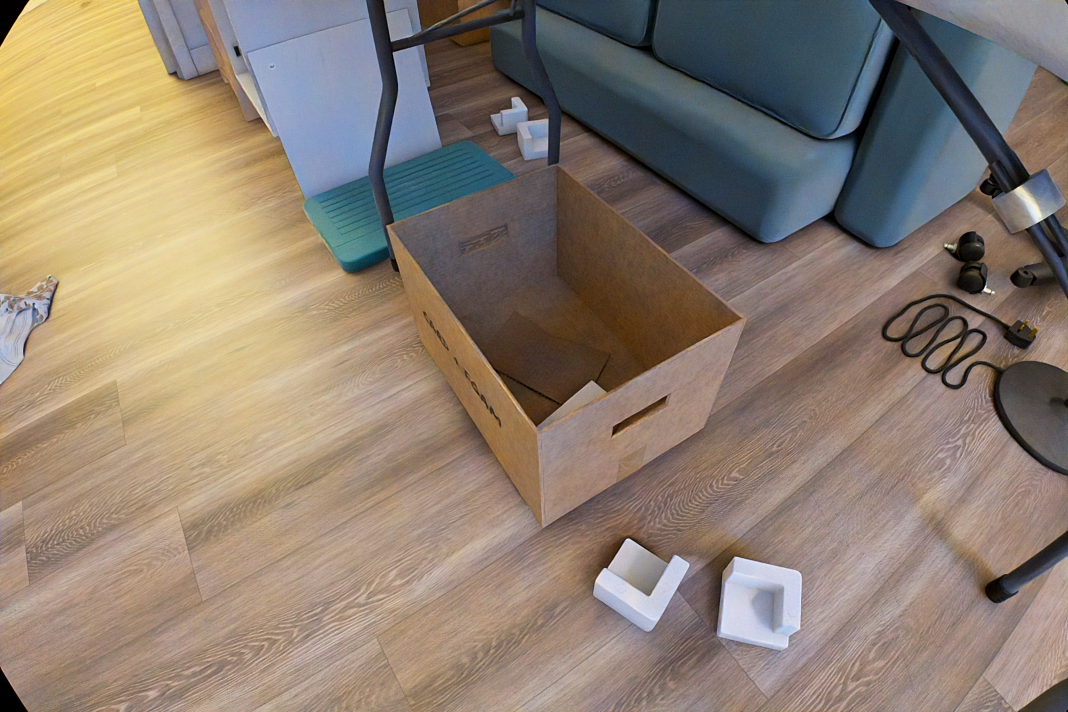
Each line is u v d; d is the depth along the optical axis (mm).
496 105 1535
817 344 941
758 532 728
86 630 638
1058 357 911
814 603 664
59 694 578
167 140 1492
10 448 820
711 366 682
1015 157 298
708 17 1077
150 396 891
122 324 1005
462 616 666
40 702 564
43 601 658
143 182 1346
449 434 837
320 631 653
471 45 1844
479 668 627
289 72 1073
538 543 725
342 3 1056
